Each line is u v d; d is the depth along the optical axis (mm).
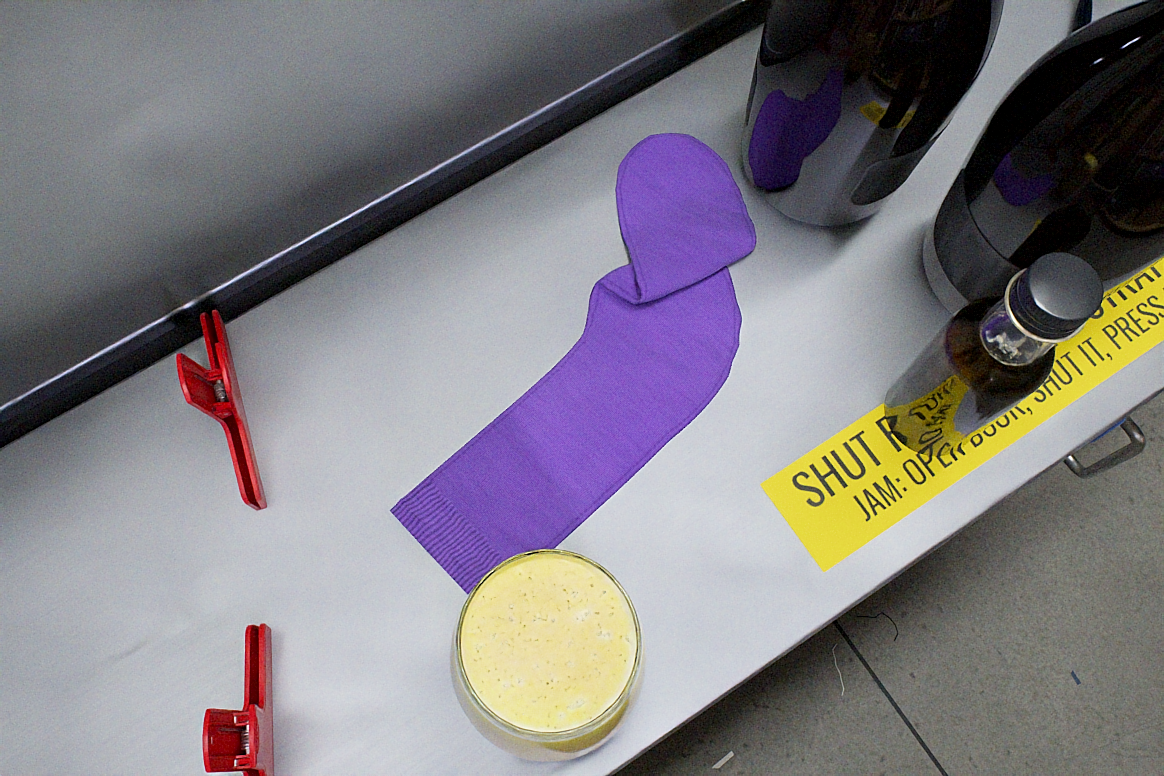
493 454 526
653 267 544
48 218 566
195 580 506
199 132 584
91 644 496
